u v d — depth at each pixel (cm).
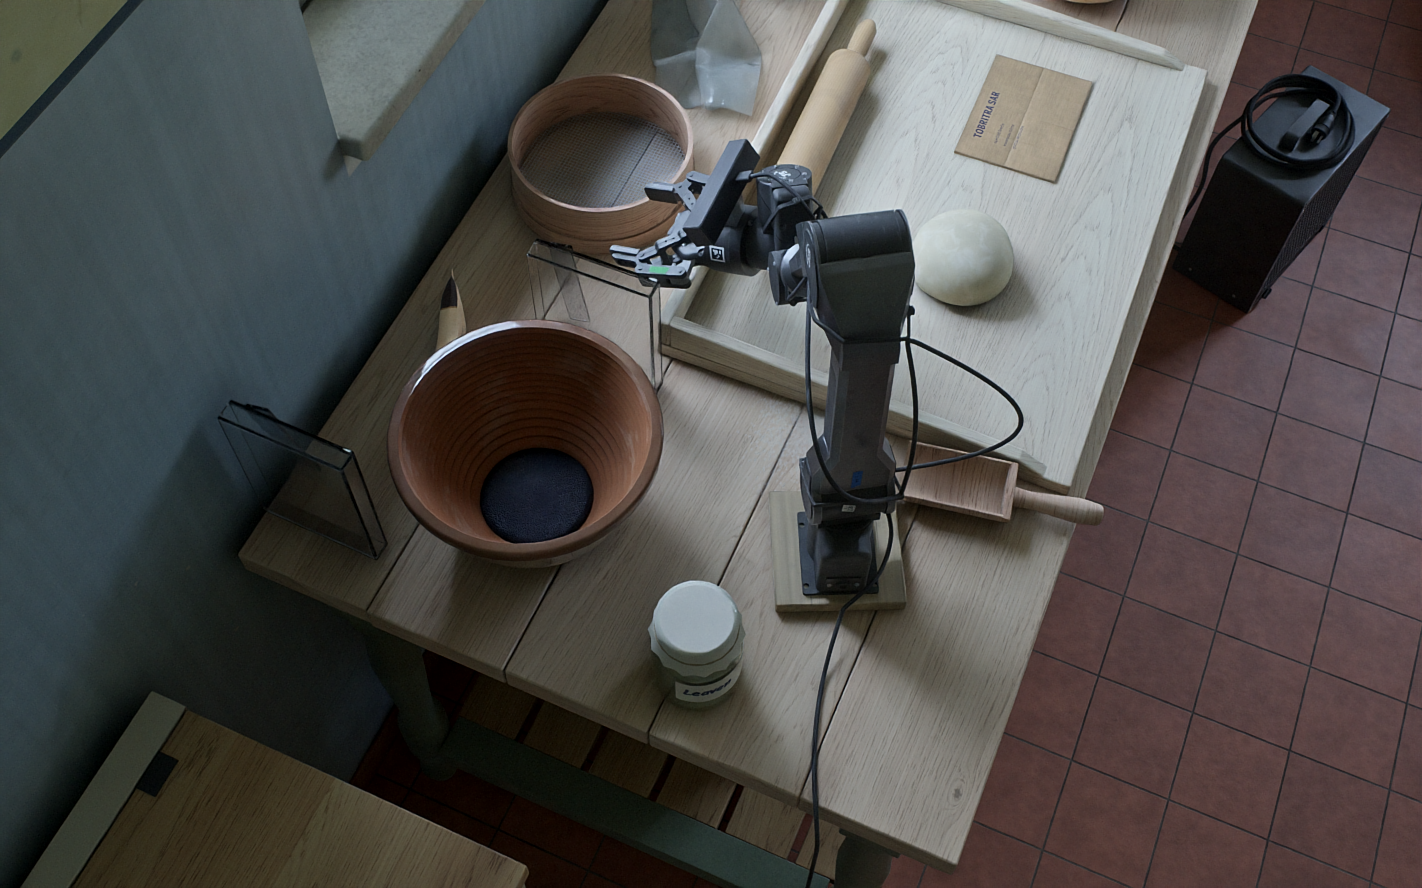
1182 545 246.4
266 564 156.4
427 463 151.1
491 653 151.0
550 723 213.2
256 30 130.6
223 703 171.0
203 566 155.4
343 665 200.8
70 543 131.6
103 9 111.4
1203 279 272.0
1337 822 222.1
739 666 144.1
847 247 122.0
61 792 144.9
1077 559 245.2
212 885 139.0
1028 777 226.0
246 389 150.8
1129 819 222.6
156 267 129.1
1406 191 285.8
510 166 181.8
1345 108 253.7
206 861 140.1
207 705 167.4
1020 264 173.9
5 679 129.7
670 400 166.8
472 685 234.4
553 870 219.1
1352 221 282.1
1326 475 253.2
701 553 156.7
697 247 161.1
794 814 206.0
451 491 154.0
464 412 156.0
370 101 152.7
